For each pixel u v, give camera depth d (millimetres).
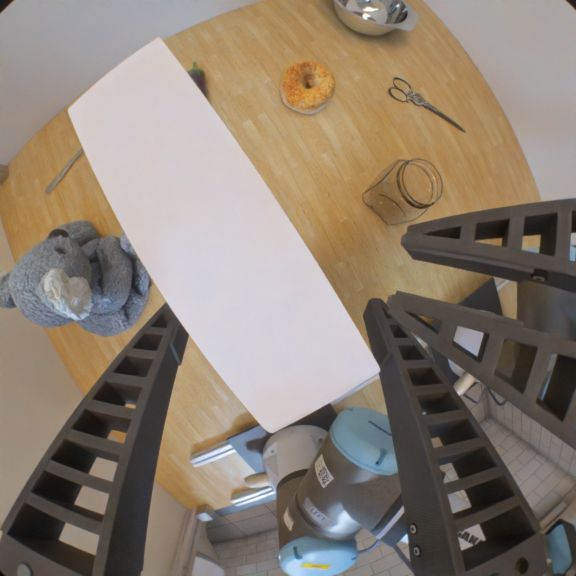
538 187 390
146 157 65
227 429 399
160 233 68
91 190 328
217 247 70
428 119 358
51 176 314
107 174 65
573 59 157
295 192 359
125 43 259
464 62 345
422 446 53
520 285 240
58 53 192
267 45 319
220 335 74
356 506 175
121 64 58
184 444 397
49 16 128
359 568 836
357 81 341
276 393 77
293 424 379
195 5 255
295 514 216
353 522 186
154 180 66
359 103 347
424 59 340
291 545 194
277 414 78
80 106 60
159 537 307
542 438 823
